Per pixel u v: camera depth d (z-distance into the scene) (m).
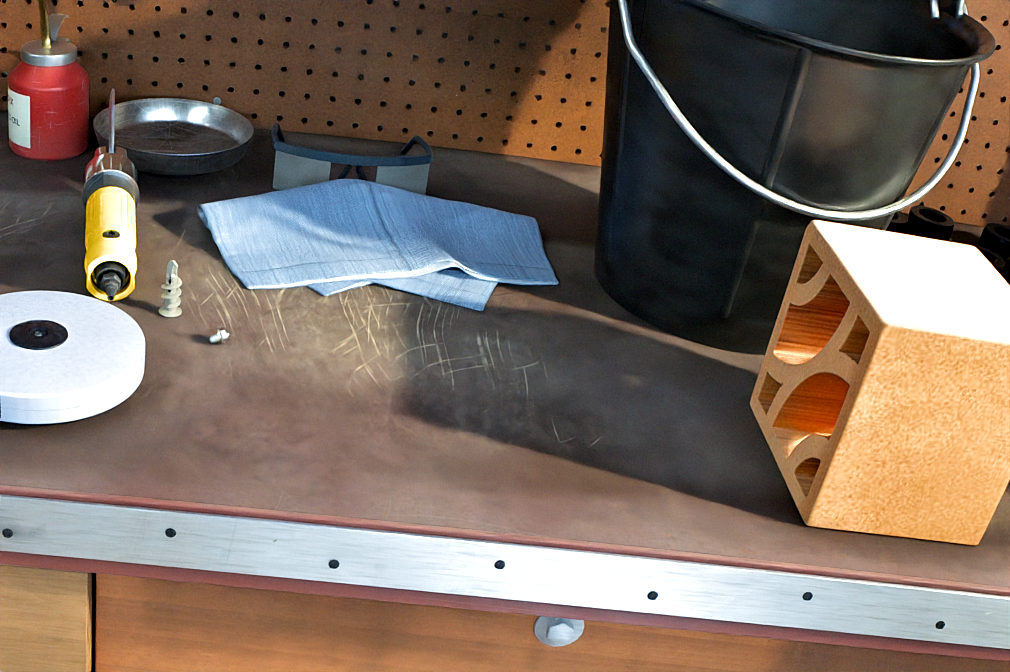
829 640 0.816
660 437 0.886
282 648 0.900
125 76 1.260
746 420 0.912
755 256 0.924
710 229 0.925
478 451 0.857
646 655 0.877
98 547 0.815
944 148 1.213
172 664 0.919
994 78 1.159
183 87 1.263
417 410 0.891
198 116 1.243
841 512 0.802
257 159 1.222
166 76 1.257
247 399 0.889
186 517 0.795
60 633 0.883
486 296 1.022
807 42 0.788
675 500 0.828
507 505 0.812
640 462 0.858
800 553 0.793
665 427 0.896
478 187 1.206
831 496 0.795
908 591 0.781
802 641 0.819
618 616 0.819
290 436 0.857
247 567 0.815
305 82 1.249
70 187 1.148
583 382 0.936
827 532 0.812
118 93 1.272
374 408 0.889
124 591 0.880
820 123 0.835
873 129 0.836
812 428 0.877
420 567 0.804
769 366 0.890
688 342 0.997
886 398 0.747
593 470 0.847
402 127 1.269
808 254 0.834
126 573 0.831
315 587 0.825
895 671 0.867
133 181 1.055
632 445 0.873
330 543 0.798
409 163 1.138
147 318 0.968
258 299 1.001
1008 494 0.864
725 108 0.858
